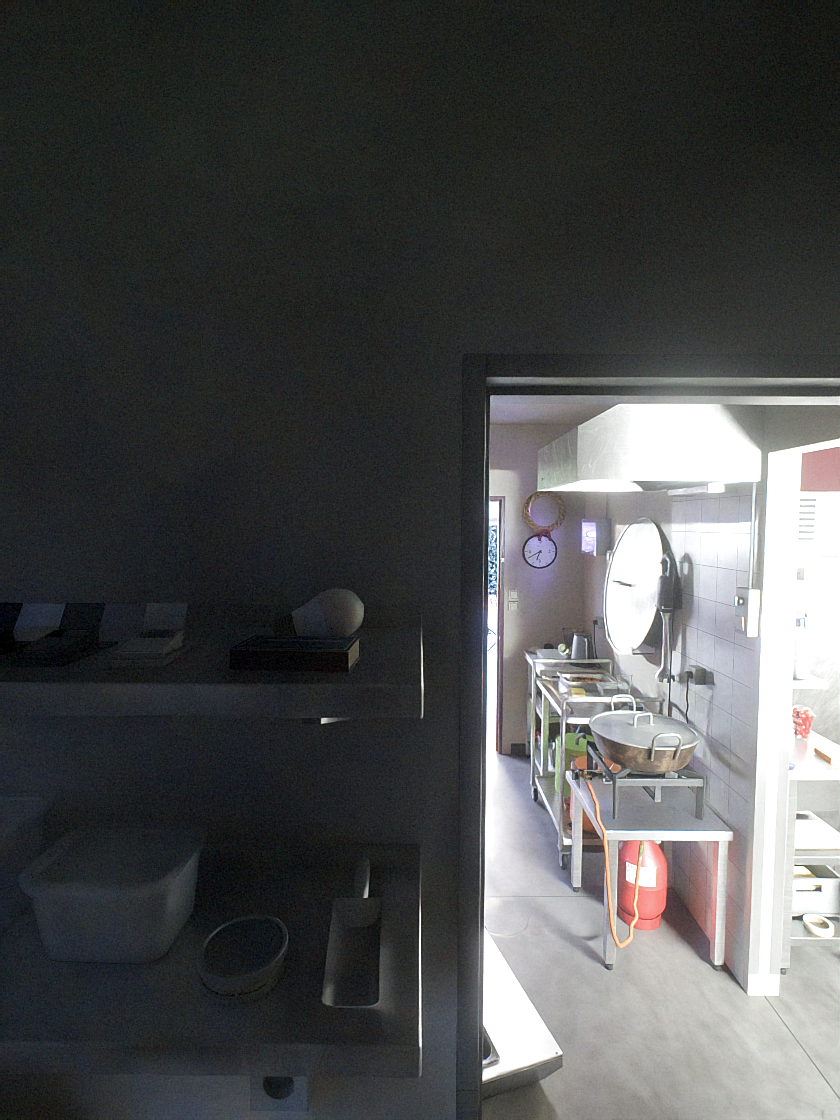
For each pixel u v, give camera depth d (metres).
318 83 0.692
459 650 0.730
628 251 0.701
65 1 0.688
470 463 0.713
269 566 0.725
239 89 0.693
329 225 0.701
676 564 2.805
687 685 2.544
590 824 3.007
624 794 2.558
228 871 0.730
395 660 0.552
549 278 0.703
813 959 2.364
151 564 0.726
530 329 0.707
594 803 2.343
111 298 0.707
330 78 0.691
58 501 0.722
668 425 2.094
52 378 0.713
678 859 2.768
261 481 0.719
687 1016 2.088
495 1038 1.772
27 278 0.707
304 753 0.739
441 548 0.723
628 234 0.700
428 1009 0.757
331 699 0.470
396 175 0.697
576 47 0.688
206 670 0.512
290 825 0.744
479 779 0.735
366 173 0.697
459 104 0.692
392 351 0.709
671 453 2.100
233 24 0.688
